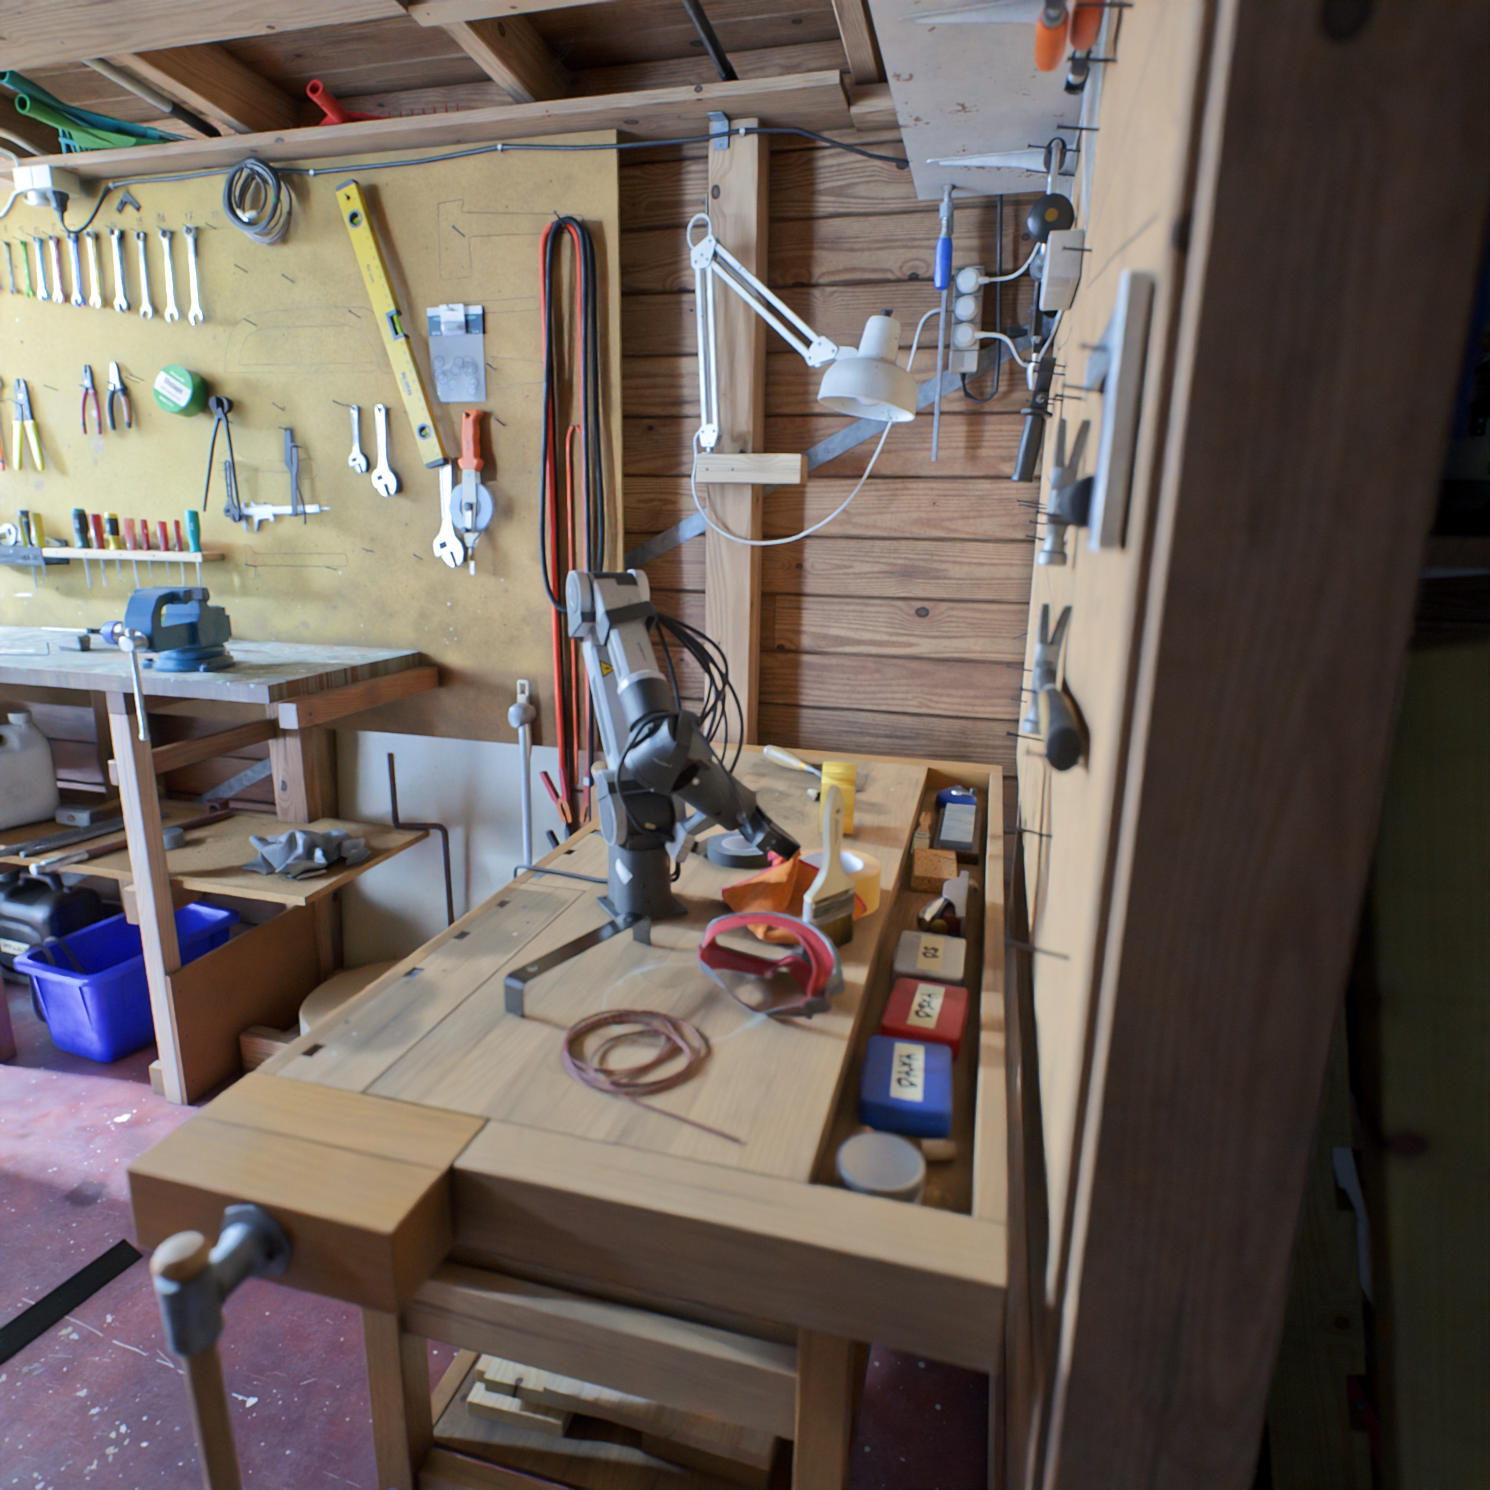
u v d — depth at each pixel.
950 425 1.874
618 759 1.128
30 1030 2.343
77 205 2.173
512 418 2.003
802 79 1.625
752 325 1.839
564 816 2.155
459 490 2.035
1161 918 0.501
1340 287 0.417
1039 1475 0.628
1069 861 0.725
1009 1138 1.406
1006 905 2.065
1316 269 0.418
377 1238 0.641
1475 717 0.468
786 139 1.837
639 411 2.037
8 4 1.495
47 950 2.241
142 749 1.890
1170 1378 0.560
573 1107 0.773
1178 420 0.447
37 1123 1.991
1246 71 0.409
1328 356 0.424
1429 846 0.487
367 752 2.409
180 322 2.169
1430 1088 0.513
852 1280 0.631
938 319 1.836
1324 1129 0.929
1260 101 0.410
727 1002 0.943
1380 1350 0.577
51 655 2.041
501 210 1.909
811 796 1.607
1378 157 0.403
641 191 1.933
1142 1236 0.545
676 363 1.992
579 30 1.782
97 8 1.497
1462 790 0.477
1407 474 0.426
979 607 1.938
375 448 2.107
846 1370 0.819
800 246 1.874
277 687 1.759
